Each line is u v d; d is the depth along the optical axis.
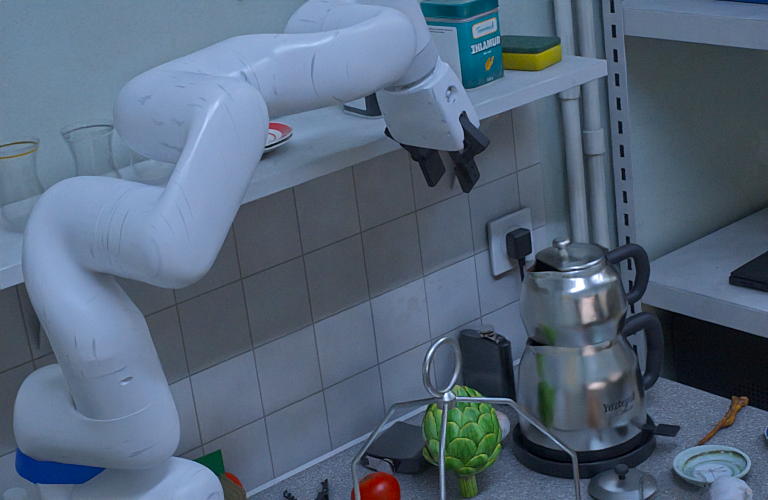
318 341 2.018
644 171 2.403
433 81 1.621
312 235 1.975
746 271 2.278
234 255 1.900
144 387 1.333
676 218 2.480
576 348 1.899
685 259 2.417
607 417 1.909
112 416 1.332
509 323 2.255
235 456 1.965
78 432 1.355
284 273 1.957
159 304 1.841
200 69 1.349
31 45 1.672
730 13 2.087
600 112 2.307
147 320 1.834
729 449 1.910
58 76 1.701
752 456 1.930
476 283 2.192
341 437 2.080
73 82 1.715
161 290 1.839
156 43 1.775
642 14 2.186
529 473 1.957
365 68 1.442
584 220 2.275
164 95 1.299
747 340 2.333
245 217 1.899
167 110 1.292
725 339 2.366
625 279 2.386
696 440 1.987
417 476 1.986
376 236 2.048
